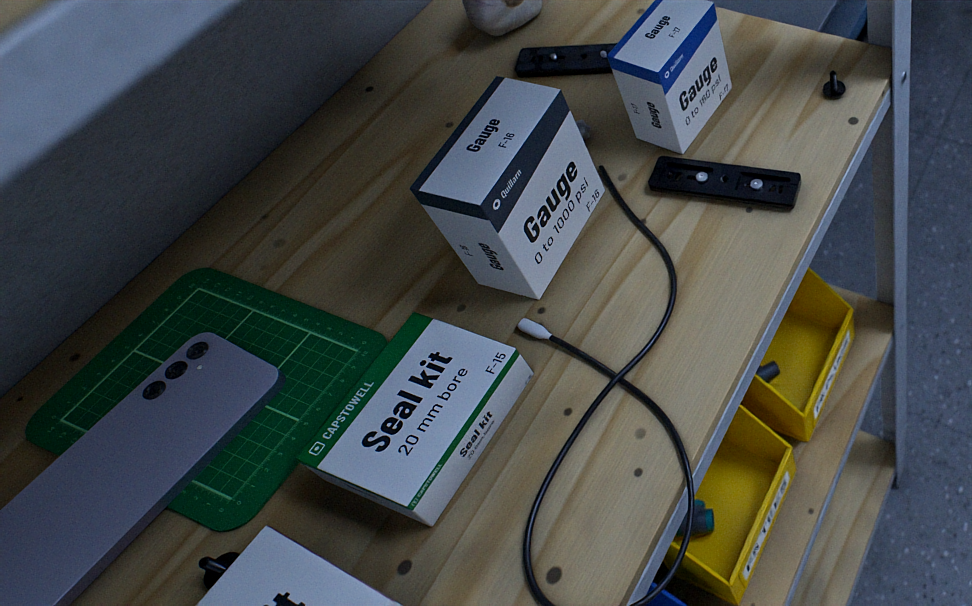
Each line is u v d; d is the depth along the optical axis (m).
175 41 0.187
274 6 0.698
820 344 1.041
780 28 0.766
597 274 0.623
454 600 0.500
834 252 1.743
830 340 1.043
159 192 0.661
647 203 0.658
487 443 0.552
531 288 0.602
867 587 1.363
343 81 0.771
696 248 0.628
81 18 0.172
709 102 0.698
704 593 0.891
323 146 0.727
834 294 0.986
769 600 0.881
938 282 1.678
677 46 0.630
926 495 1.437
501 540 0.516
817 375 1.017
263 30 0.696
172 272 0.661
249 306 0.633
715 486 0.950
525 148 0.560
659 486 0.525
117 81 0.180
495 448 0.551
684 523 0.905
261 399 0.578
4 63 0.164
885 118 0.812
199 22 0.190
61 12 0.169
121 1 0.177
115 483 0.552
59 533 0.537
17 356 0.613
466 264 0.606
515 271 0.588
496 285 0.618
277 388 0.586
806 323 1.060
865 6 1.099
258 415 0.580
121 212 0.642
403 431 0.526
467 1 0.752
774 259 0.616
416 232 0.662
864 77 0.719
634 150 0.693
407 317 0.617
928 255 1.718
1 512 0.549
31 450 0.585
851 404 0.995
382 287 0.634
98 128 0.614
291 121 0.737
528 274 0.594
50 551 0.531
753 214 0.642
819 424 0.985
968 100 1.962
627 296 0.609
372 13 0.779
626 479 0.529
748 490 0.944
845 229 1.775
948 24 2.121
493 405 0.546
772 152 0.678
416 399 0.538
